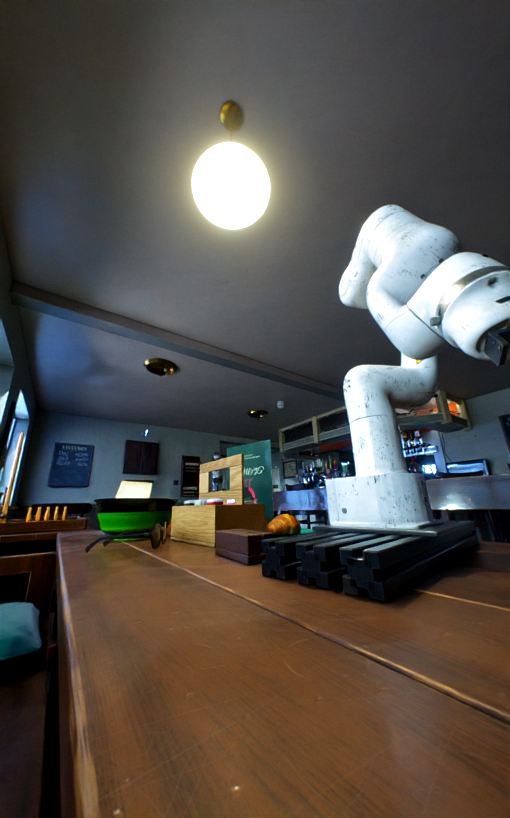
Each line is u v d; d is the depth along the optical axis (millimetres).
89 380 3448
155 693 127
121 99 1088
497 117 1172
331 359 3114
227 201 1100
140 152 1252
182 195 1430
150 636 183
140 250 1729
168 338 2516
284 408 4669
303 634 180
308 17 917
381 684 129
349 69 1030
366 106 1128
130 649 167
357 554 260
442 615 203
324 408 4727
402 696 120
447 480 926
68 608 241
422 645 162
